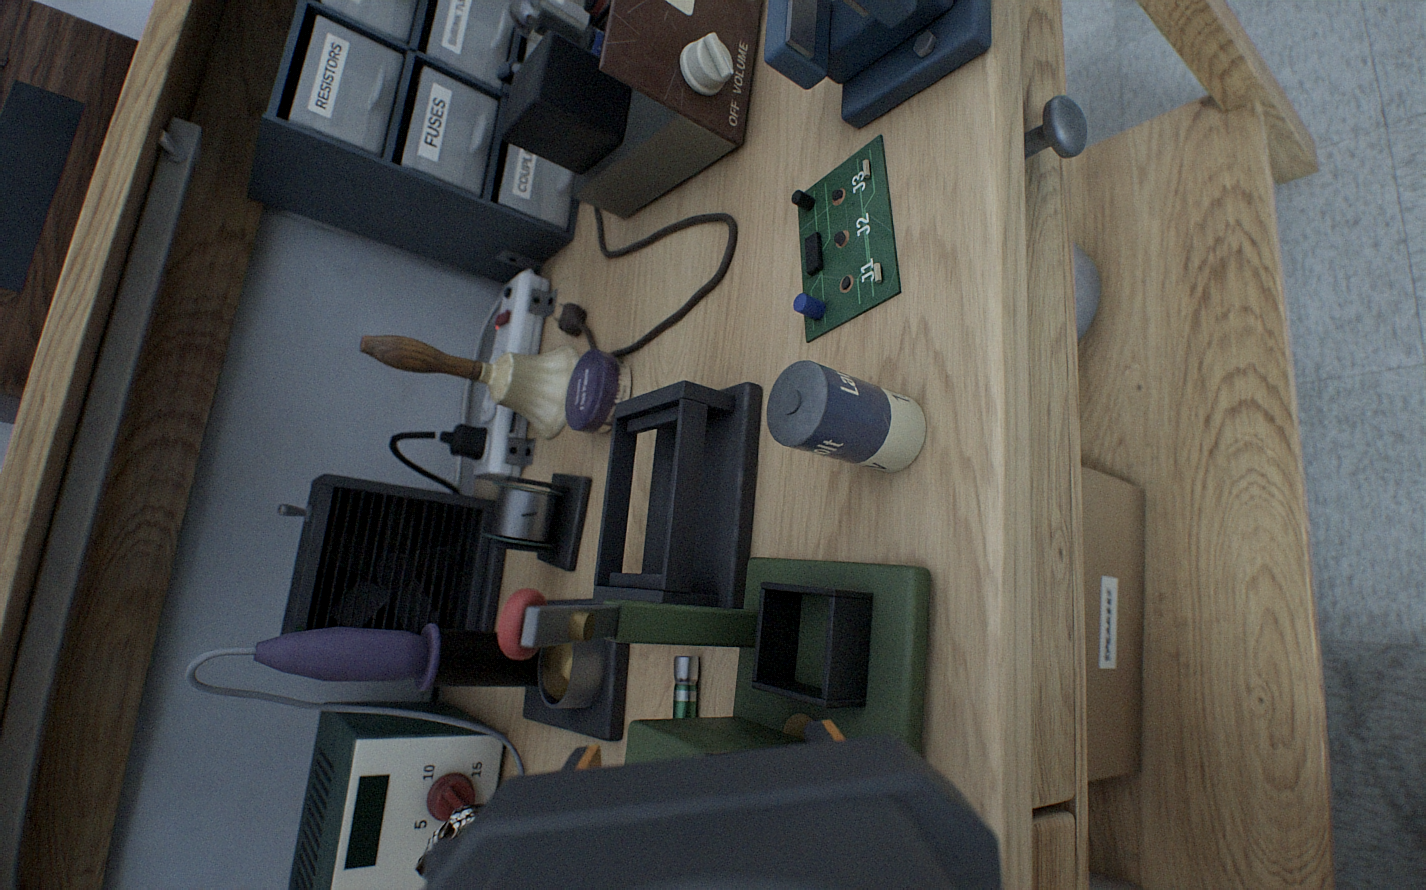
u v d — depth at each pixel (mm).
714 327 435
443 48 634
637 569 449
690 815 139
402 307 744
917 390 299
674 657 398
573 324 587
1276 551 671
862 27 321
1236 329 738
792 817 136
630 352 513
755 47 465
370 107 587
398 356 522
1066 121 348
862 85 346
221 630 613
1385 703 725
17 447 394
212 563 615
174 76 488
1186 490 746
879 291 326
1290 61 922
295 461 665
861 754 156
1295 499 667
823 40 332
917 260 313
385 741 495
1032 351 364
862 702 265
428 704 634
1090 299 848
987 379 272
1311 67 901
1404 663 720
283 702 428
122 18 622
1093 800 755
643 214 549
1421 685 705
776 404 276
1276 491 681
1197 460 743
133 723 542
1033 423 355
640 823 139
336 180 588
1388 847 696
